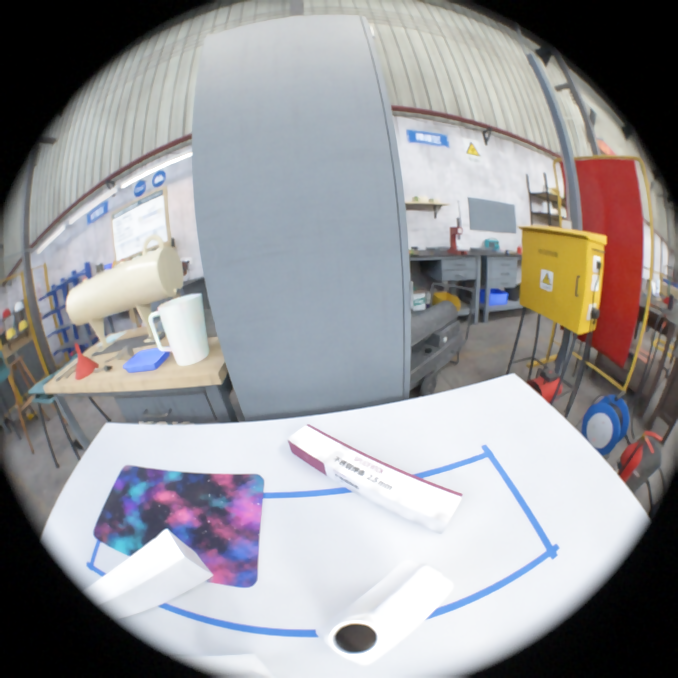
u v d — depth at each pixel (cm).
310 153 42.2
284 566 23.7
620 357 90.1
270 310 54.2
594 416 78.1
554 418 40.0
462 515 28.1
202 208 43.8
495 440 40.3
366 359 61.1
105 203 213.3
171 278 87.3
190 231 259.9
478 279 251.9
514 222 289.5
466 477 34.5
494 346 219.0
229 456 44.5
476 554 21.2
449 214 284.2
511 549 19.6
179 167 222.8
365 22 24.3
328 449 40.8
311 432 45.1
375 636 12.7
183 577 16.1
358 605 11.7
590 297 82.4
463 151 248.5
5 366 79.2
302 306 54.7
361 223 49.1
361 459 38.0
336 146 42.0
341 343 58.8
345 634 13.3
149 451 43.5
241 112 35.8
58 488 65.6
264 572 22.4
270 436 50.0
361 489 34.0
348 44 28.9
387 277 54.1
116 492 29.8
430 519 26.4
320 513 32.6
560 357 128.5
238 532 28.3
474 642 7.9
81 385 59.2
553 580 10.9
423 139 241.4
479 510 27.9
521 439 38.4
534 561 15.8
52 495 56.4
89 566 10.6
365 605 11.5
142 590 10.5
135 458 40.6
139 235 100.7
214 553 24.0
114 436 46.2
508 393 52.2
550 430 37.5
